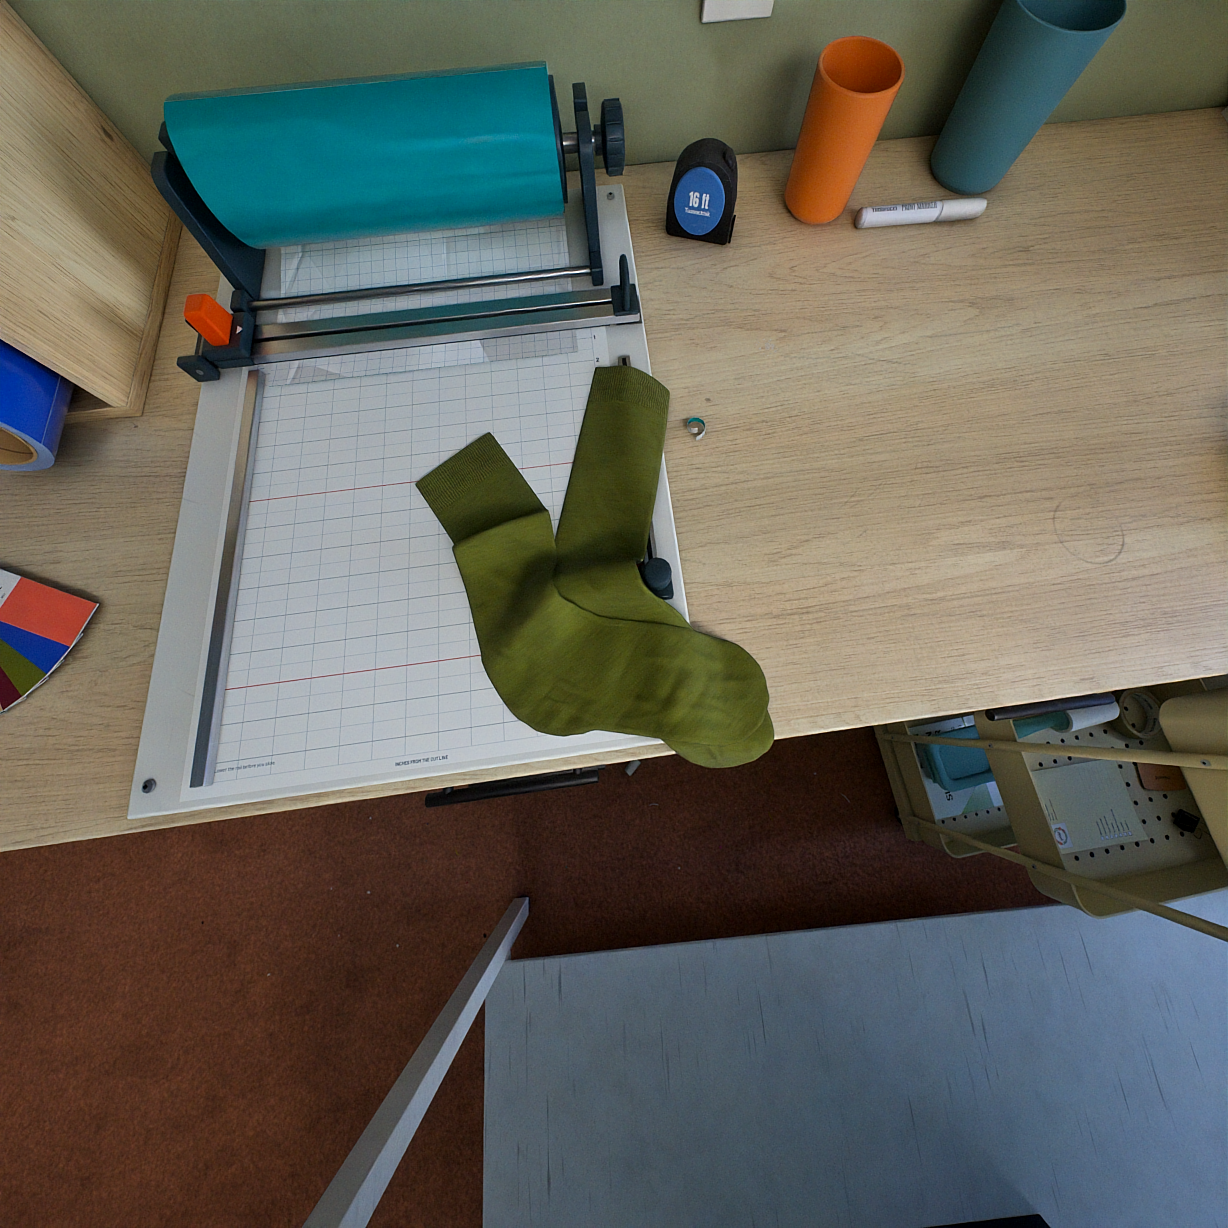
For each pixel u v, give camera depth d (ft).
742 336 1.309
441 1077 1.856
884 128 1.510
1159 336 1.305
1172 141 1.527
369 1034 3.279
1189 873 2.318
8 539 1.142
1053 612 1.083
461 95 1.001
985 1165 2.488
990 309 1.334
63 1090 3.195
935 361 1.283
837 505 1.162
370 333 1.205
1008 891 3.516
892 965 2.742
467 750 0.953
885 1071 2.602
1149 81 1.484
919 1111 2.552
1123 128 1.545
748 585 1.104
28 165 1.042
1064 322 1.320
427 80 0.998
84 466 1.198
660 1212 2.439
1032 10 1.240
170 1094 3.188
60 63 1.136
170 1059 3.242
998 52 1.189
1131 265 1.378
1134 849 2.441
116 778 0.987
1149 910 1.790
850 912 3.480
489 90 1.003
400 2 1.117
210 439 1.162
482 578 1.035
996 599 1.093
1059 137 1.533
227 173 1.024
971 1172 2.480
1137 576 1.108
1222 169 1.490
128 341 1.224
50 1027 3.295
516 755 0.951
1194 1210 2.435
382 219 1.148
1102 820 2.470
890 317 1.326
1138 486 1.174
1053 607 1.087
